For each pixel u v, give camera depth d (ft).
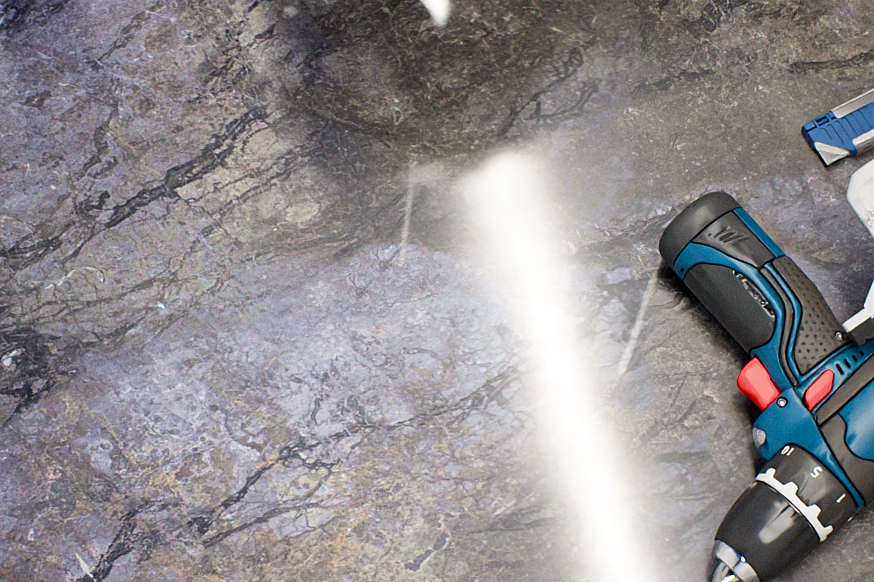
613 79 4.086
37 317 3.931
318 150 4.040
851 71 4.088
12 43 4.122
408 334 3.914
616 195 4.004
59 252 3.974
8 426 3.860
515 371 3.888
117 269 3.962
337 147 4.042
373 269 3.958
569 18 4.131
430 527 3.791
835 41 4.110
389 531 3.789
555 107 4.067
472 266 3.958
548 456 3.833
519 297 3.937
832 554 3.769
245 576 3.763
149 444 3.847
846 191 4.003
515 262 3.960
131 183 4.020
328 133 4.052
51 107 4.075
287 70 4.097
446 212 3.995
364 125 4.057
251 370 3.893
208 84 4.089
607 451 3.836
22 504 3.811
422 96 4.077
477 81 4.086
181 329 3.921
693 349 3.900
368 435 3.849
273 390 3.879
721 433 3.845
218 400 3.874
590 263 3.958
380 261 3.963
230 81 4.090
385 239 3.978
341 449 3.841
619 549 3.775
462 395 3.873
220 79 4.092
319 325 3.921
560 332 3.913
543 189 4.010
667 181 4.013
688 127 4.050
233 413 3.865
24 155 4.041
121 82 4.092
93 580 3.763
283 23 4.132
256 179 4.021
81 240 3.982
